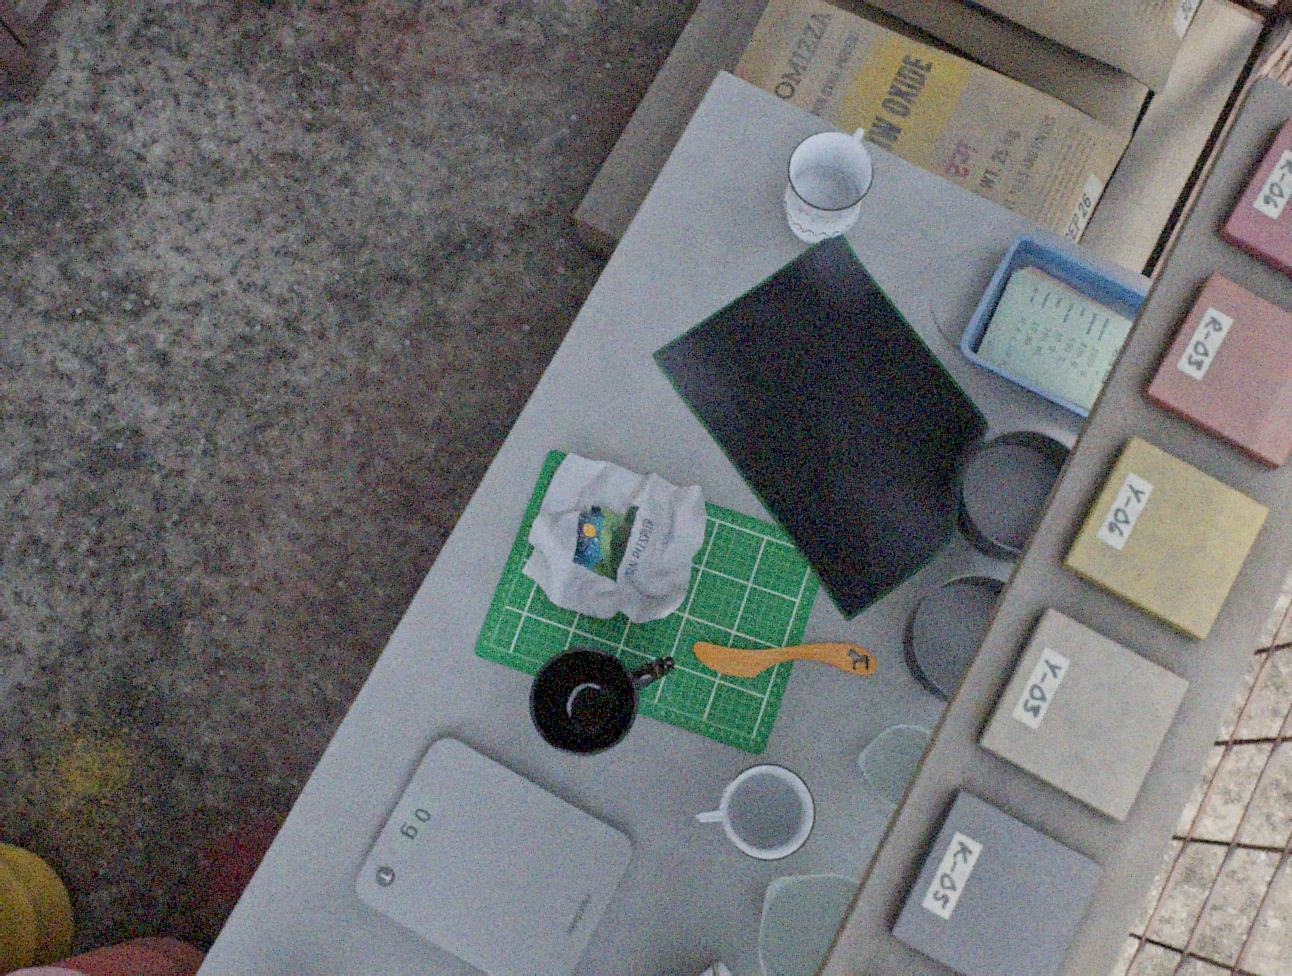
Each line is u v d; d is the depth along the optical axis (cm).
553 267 229.9
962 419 135.2
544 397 135.9
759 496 133.7
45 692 214.9
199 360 226.3
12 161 233.6
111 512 220.9
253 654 216.2
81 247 230.4
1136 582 86.4
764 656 129.8
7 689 215.0
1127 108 204.4
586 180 233.2
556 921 123.8
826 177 138.4
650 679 124.6
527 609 131.3
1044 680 85.1
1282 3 229.5
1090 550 86.8
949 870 82.7
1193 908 208.7
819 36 189.1
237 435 223.7
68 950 205.7
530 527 132.9
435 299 228.7
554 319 228.0
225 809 211.3
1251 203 91.8
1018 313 136.9
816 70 188.0
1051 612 86.0
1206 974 206.7
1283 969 206.9
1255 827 211.2
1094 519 87.3
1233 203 93.3
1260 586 87.8
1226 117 230.7
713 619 131.1
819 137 131.0
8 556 219.4
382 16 239.5
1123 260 217.3
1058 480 90.5
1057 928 82.1
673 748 128.8
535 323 227.8
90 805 211.2
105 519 220.7
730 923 125.6
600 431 135.2
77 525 220.5
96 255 230.1
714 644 130.6
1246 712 93.7
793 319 137.5
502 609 131.2
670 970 124.7
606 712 126.5
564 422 135.4
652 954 125.0
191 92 236.3
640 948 125.1
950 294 138.3
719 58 224.4
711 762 128.6
